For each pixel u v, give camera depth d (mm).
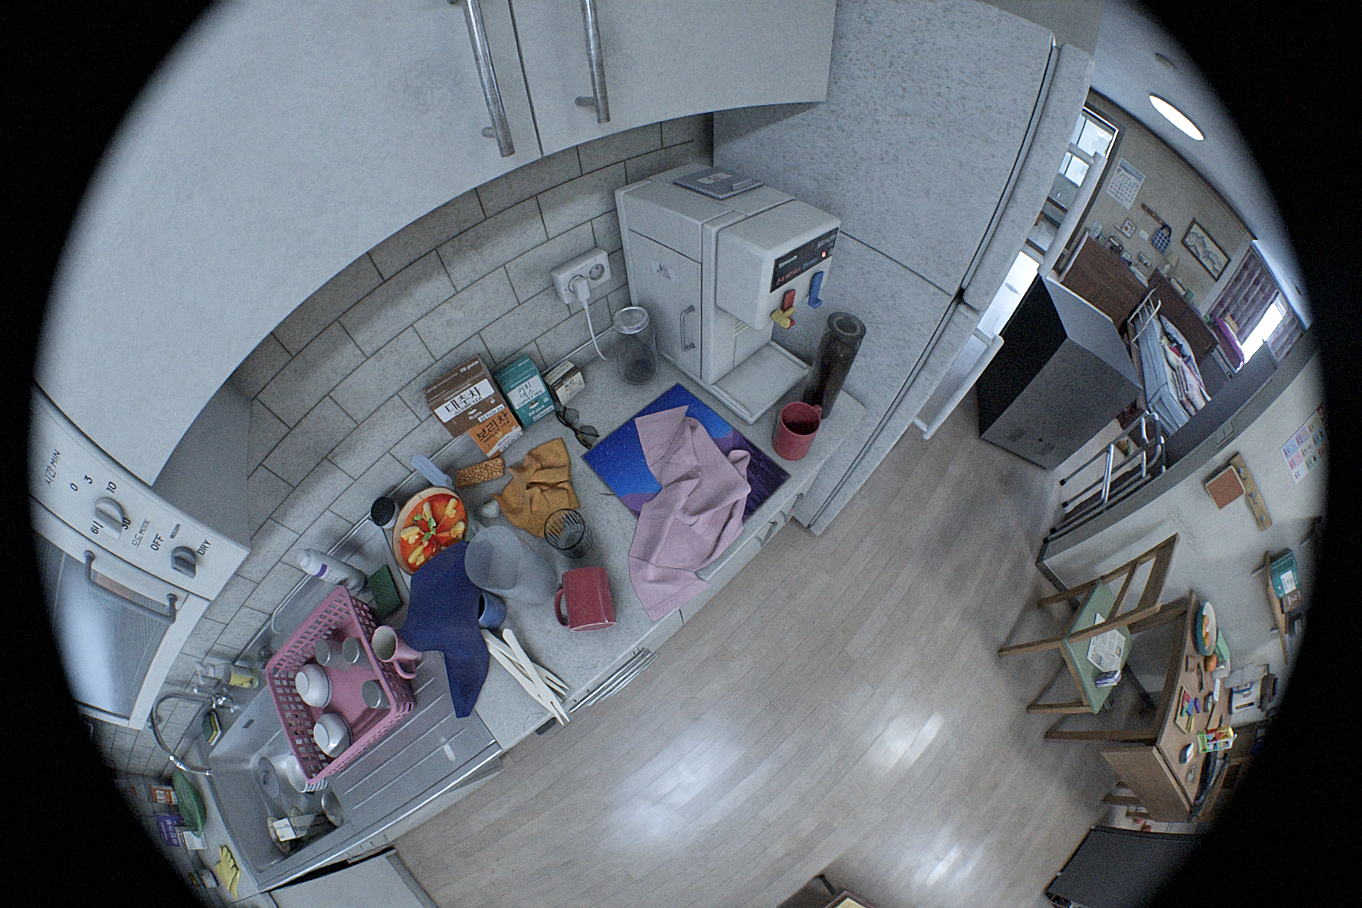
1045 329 1220
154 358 98
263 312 174
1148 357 1647
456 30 136
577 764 1149
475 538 679
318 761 420
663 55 255
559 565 702
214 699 395
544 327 789
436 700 565
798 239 515
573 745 1188
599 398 891
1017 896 502
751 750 1164
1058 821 678
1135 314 2045
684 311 702
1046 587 1325
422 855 847
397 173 197
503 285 647
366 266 427
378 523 641
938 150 382
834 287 740
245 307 158
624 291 885
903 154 431
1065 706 837
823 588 1459
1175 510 613
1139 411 1548
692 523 705
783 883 852
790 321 632
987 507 1569
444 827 948
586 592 598
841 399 866
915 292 596
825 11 280
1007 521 1521
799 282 600
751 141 619
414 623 553
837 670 1292
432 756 507
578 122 269
